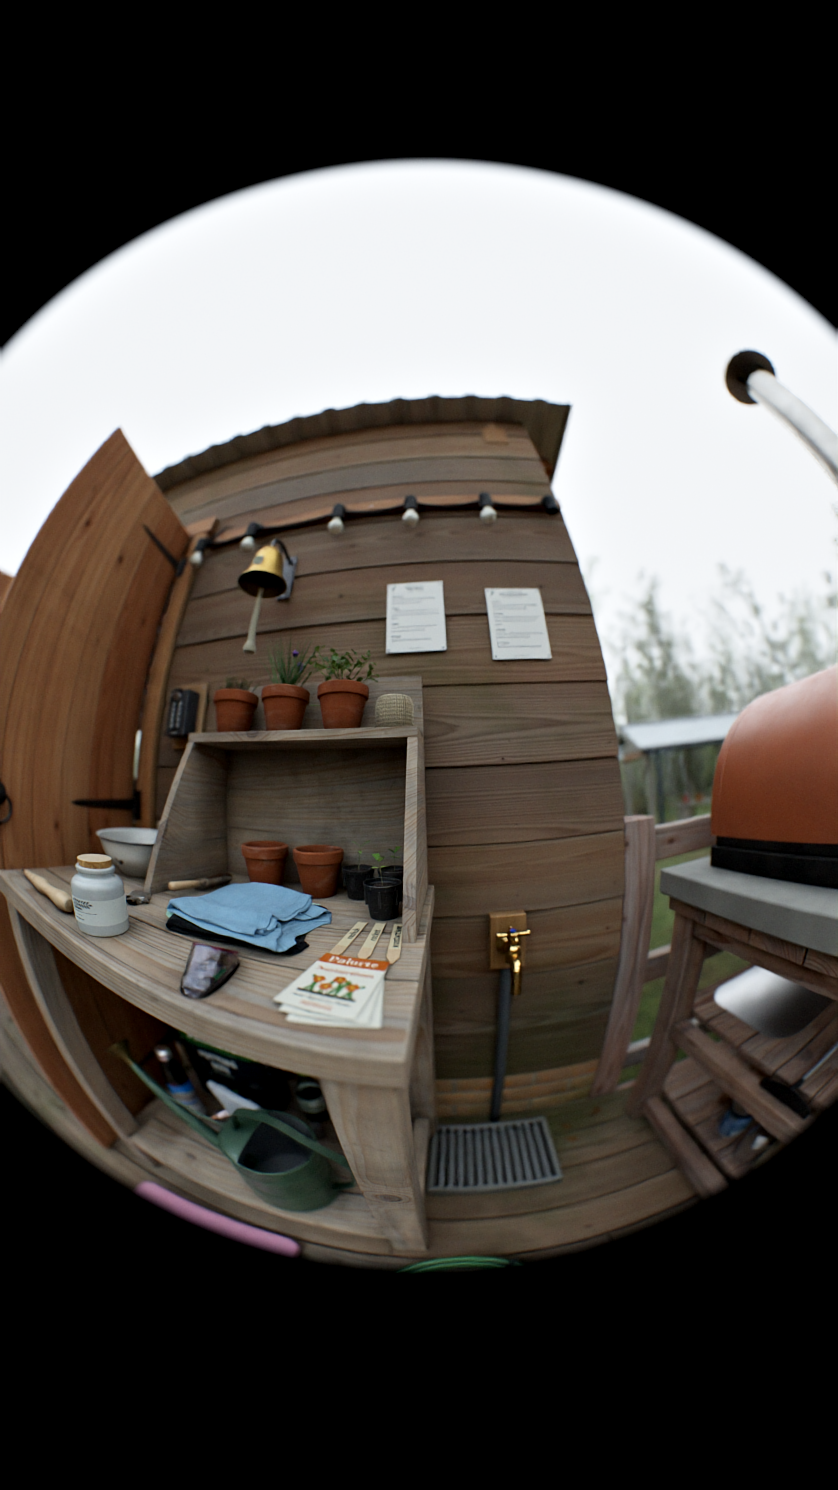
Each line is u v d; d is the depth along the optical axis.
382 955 0.327
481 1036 0.567
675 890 0.512
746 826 0.421
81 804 0.507
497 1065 0.512
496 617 0.806
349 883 0.543
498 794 0.716
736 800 0.463
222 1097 0.259
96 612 0.558
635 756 6.326
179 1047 0.564
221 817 0.649
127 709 0.720
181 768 0.543
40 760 0.390
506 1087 0.504
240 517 0.988
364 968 0.284
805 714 0.335
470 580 0.844
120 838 0.522
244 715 0.639
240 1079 0.362
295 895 0.456
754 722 0.487
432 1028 0.533
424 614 0.819
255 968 0.259
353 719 0.614
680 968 0.446
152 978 0.179
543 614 0.801
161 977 0.187
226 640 0.857
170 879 0.450
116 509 0.533
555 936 0.625
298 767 0.688
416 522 0.823
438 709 0.768
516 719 0.751
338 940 0.362
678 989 0.425
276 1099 0.364
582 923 0.628
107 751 0.629
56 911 0.203
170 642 0.838
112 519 0.529
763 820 0.379
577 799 0.700
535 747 0.731
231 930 0.303
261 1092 0.358
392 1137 0.126
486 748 0.738
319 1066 0.146
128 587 0.671
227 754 0.700
